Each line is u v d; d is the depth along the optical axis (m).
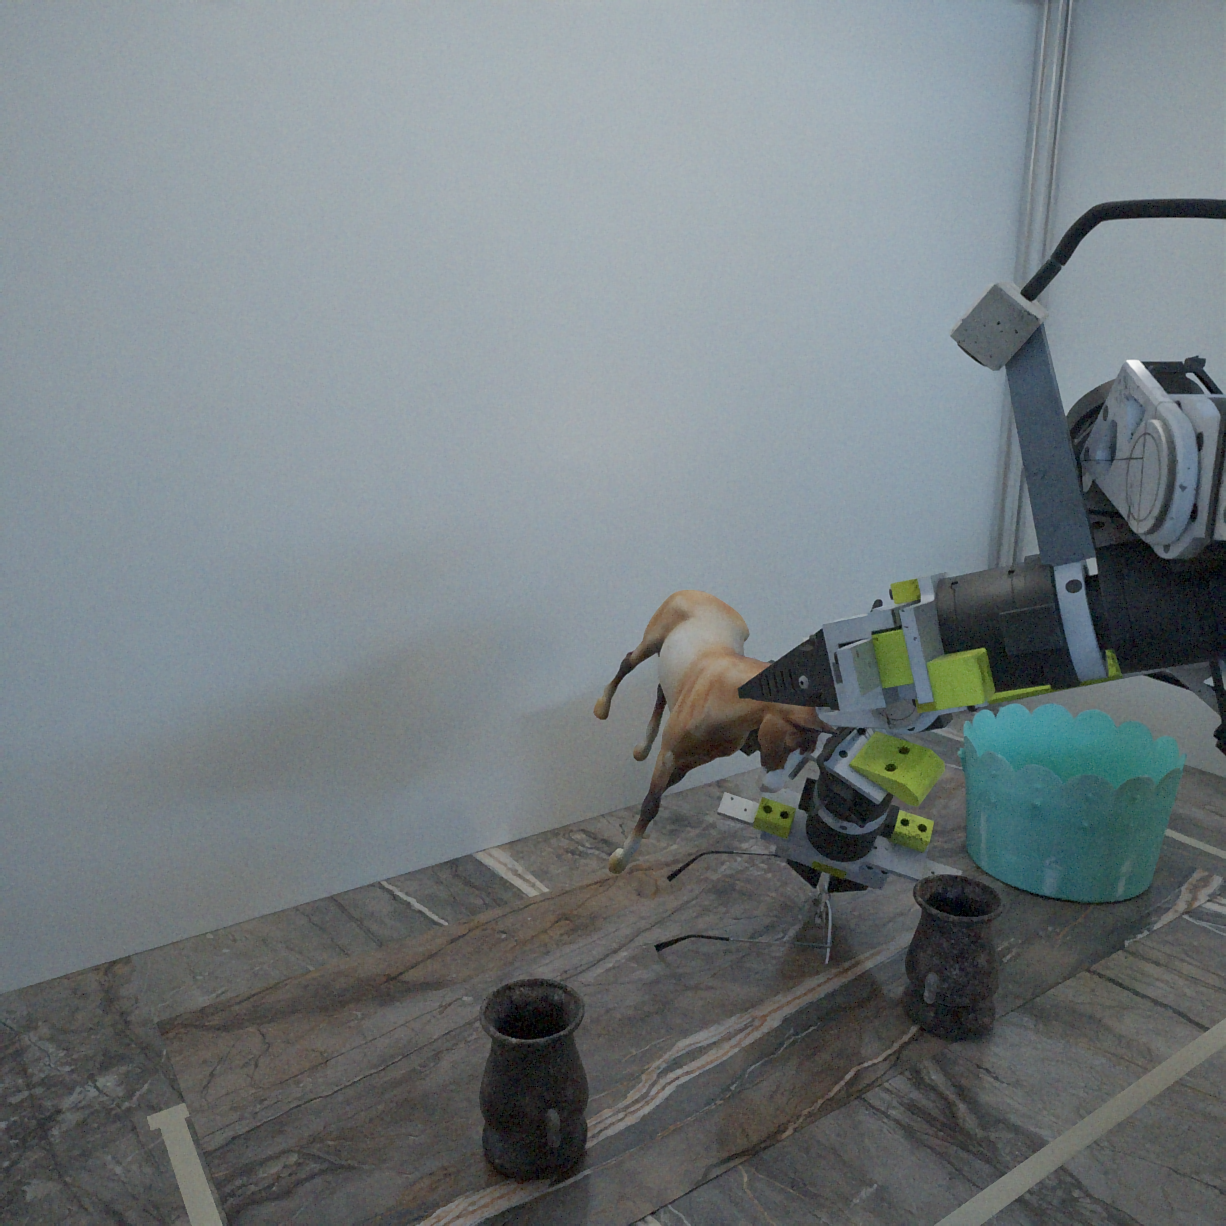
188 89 0.741
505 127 0.878
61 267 0.722
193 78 0.742
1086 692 1.316
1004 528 1.347
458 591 0.948
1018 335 0.398
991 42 1.175
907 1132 0.660
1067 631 0.439
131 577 0.790
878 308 1.165
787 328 1.098
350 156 0.813
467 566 0.947
